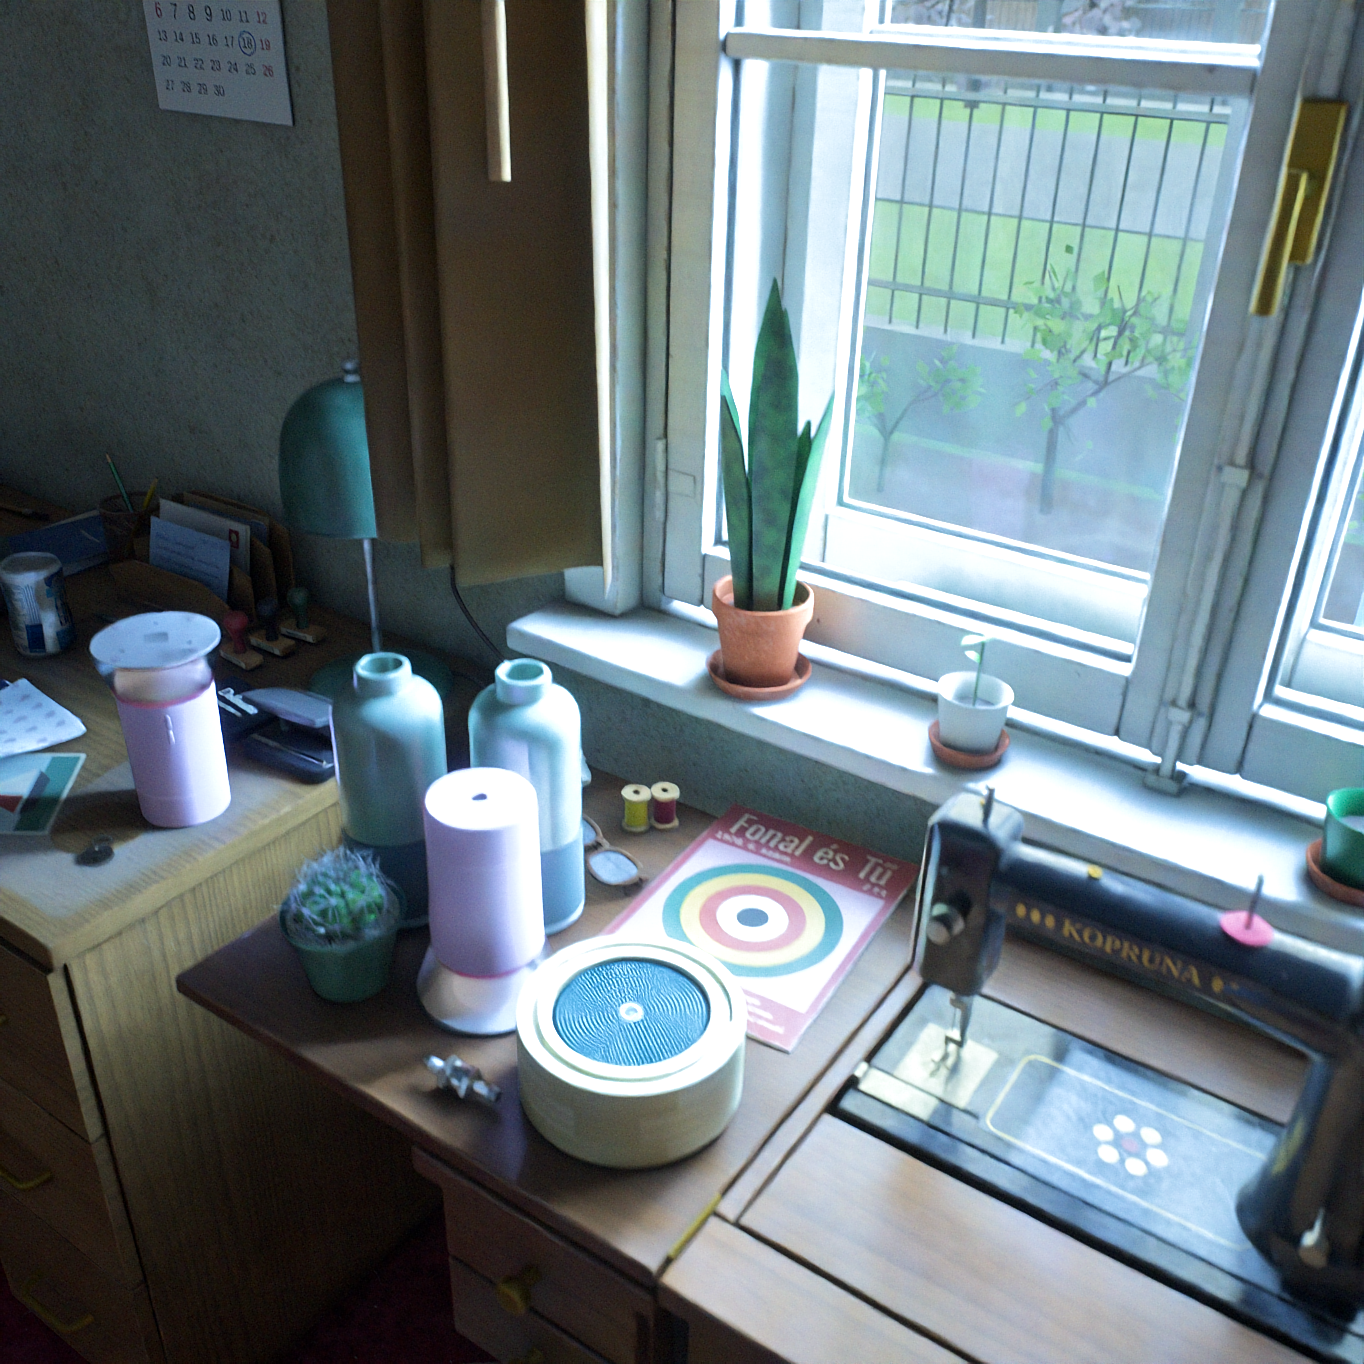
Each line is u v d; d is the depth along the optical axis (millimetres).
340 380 1397
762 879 1254
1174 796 1200
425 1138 985
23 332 1955
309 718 1371
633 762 1577
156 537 1734
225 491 1826
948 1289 878
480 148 1035
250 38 1466
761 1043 1071
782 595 1298
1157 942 869
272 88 1477
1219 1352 843
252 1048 1427
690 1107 940
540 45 1026
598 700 1570
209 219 1628
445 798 1026
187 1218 1420
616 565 1455
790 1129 993
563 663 1436
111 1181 1318
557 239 1099
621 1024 982
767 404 1185
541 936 1087
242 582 1676
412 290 1110
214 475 1826
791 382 1174
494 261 1080
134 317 1790
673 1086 924
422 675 1564
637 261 1324
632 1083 931
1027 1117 1001
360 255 1152
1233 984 845
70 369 1923
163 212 1672
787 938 1180
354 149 1109
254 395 1711
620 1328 953
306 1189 1577
